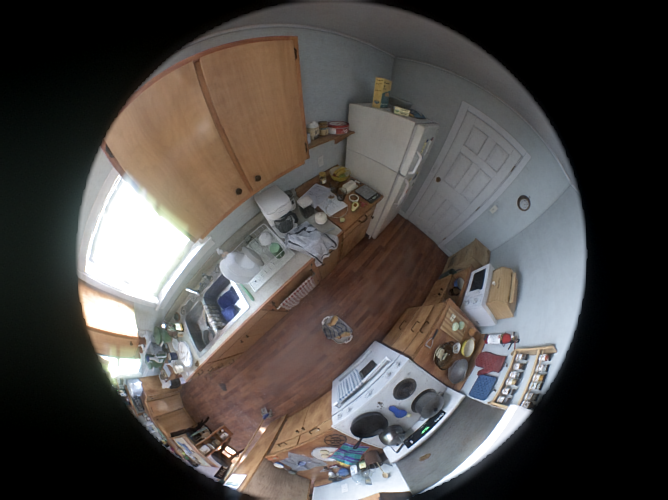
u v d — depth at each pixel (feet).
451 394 1.483
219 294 3.416
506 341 1.148
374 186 4.283
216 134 0.911
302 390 4.103
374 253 6.624
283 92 1.003
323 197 4.120
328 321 5.373
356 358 4.747
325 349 4.931
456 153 3.032
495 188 2.499
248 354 4.659
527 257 1.570
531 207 1.324
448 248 6.260
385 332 5.157
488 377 0.989
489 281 2.381
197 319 2.998
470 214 4.121
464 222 4.604
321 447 1.205
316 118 2.561
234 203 1.839
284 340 5.048
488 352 1.530
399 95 2.703
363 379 2.622
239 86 0.596
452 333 2.394
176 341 2.112
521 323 1.014
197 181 1.127
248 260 2.893
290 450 1.091
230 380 3.932
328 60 1.144
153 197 0.681
